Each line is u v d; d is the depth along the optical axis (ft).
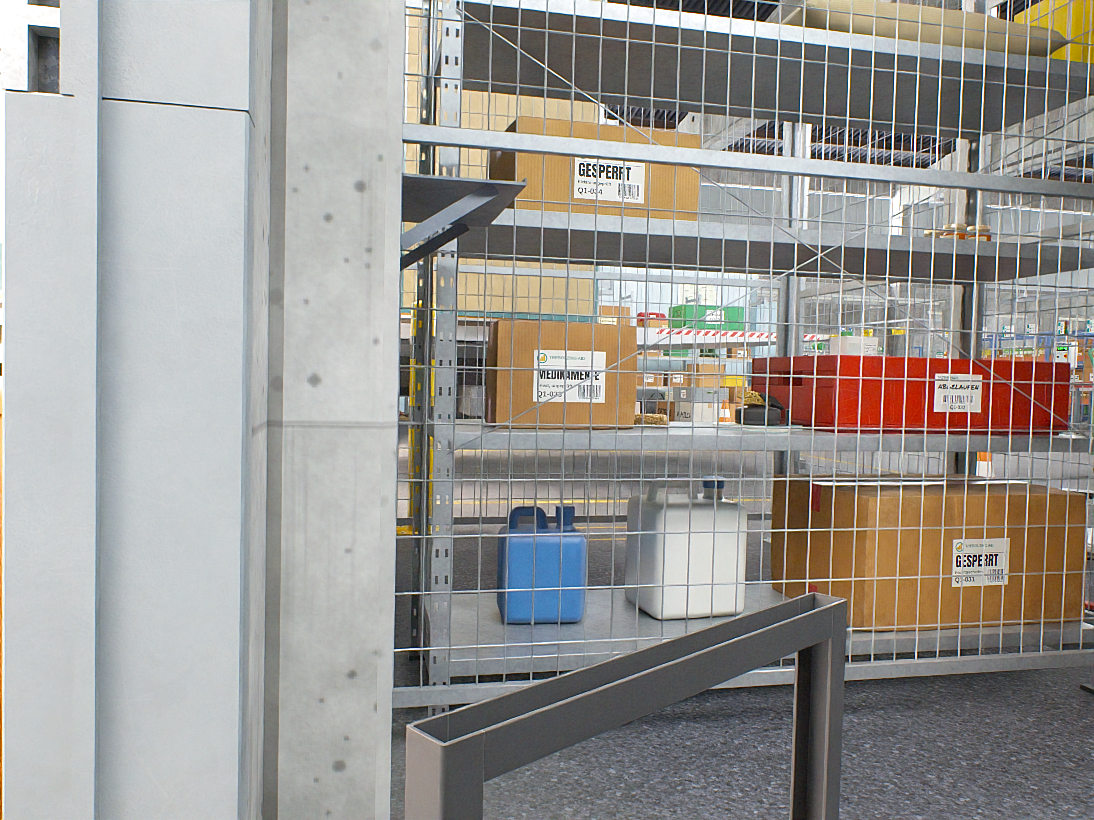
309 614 3.462
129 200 2.528
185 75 2.547
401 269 4.672
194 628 2.619
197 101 2.557
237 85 2.580
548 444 5.278
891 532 5.965
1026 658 5.769
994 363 6.219
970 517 6.124
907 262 6.307
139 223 2.536
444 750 0.843
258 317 3.072
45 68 2.540
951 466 8.451
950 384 6.136
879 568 5.953
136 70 2.517
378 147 3.443
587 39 5.566
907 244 5.768
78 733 2.517
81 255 2.464
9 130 2.450
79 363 2.475
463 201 3.751
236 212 2.595
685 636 1.226
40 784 2.542
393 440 3.557
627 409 5.746
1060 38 6.083
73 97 2.485
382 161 3.449
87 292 2.471
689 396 30.213
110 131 2.508
